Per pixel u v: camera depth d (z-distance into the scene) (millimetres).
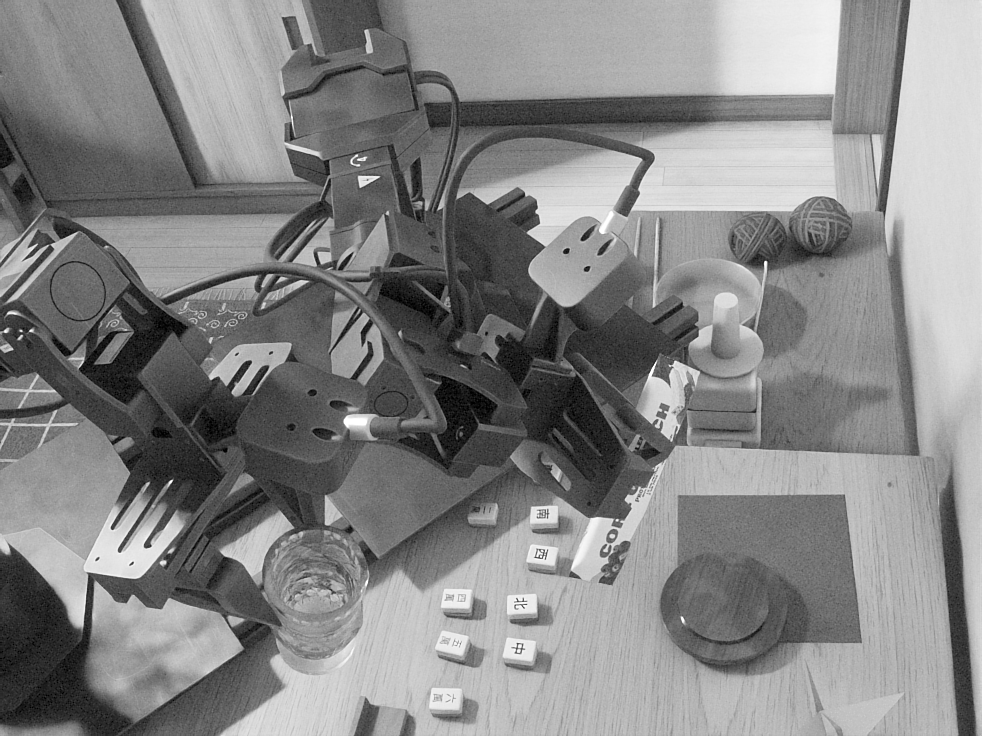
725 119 2700
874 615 918
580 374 644
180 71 2470
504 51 2692
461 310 549
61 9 2371
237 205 2747
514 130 520
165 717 961
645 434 613
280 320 1237
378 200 670
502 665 946
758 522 1003
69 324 450
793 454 1050
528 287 1207
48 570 1028
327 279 471
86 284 458
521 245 1258
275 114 2515
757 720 872
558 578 998
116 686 938
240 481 1088
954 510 1000
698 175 2575
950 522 1017
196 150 2643
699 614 922
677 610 934
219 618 971
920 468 1013
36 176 2783
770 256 1416
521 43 2666
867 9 2342
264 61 2408
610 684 917
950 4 1067
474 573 1016
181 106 2548
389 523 1014
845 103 2529
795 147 2591
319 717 939
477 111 2829
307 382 468
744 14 2490
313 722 936
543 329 576
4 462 2283
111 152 2671
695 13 2514
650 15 2541
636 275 557
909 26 1365
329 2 2341
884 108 2517
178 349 475
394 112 759
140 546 485
